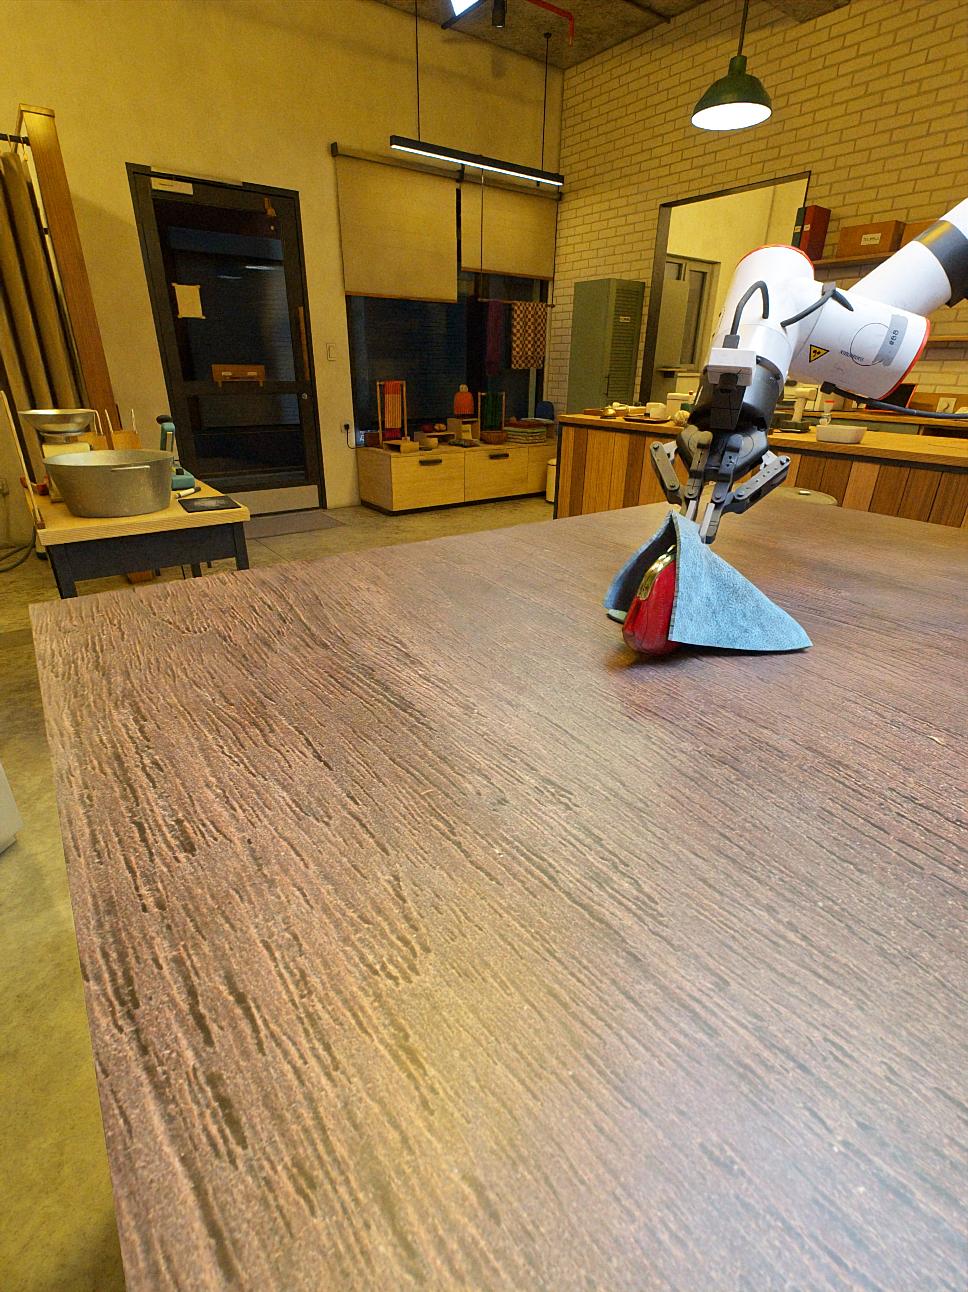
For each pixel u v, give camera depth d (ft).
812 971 0.879
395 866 1.052
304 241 14.885
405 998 0.833
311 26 13.549
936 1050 0.779
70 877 1.020
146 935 0.919
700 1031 0.797
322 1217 0.619
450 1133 0.688
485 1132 0.689
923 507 7.030
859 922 0.958
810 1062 0.764
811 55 12.525
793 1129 0.696
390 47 14.572
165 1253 0.593
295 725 1.454
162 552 5.962
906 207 11.878
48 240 9.744
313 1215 0.620
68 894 4.810
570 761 1.337
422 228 16.330
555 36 15.479
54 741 1.381
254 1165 0.658
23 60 11.225
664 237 16.297
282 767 1.303
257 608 2.138
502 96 16.488
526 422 18.463
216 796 1.214
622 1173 0.656
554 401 20.511
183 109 12.758
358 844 1.098
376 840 1.108
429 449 16.656
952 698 1.617
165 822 1.144
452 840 1.111
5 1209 3.027
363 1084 0.734
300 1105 0.712
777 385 1.915
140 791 1.225
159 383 14.124
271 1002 0.826
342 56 14.072
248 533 14.856
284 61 13.477
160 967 0.871
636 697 1.599
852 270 12.825
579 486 11.253
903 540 3.108
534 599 2.256
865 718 1.518
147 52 12.152
